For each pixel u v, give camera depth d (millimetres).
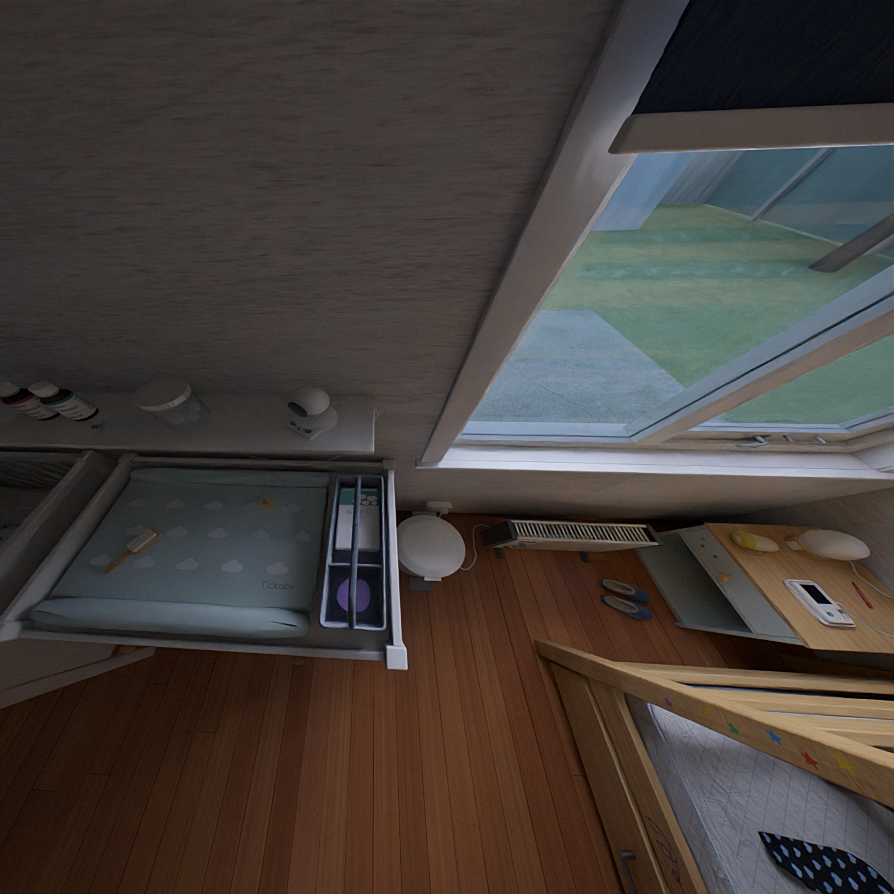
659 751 737
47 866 872
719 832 630
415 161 270
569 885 824
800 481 949
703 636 1211
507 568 1421
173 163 279
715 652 1174
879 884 580
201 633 615
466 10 198
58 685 845
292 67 224
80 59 225
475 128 249
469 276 369
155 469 913
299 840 890
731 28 178
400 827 902
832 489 1003
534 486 1115
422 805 930
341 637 633
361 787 959
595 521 1575
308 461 904
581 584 1362
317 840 889
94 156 277
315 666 1181
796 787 669
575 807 918
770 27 177
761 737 513
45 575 702
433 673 1155
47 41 218
